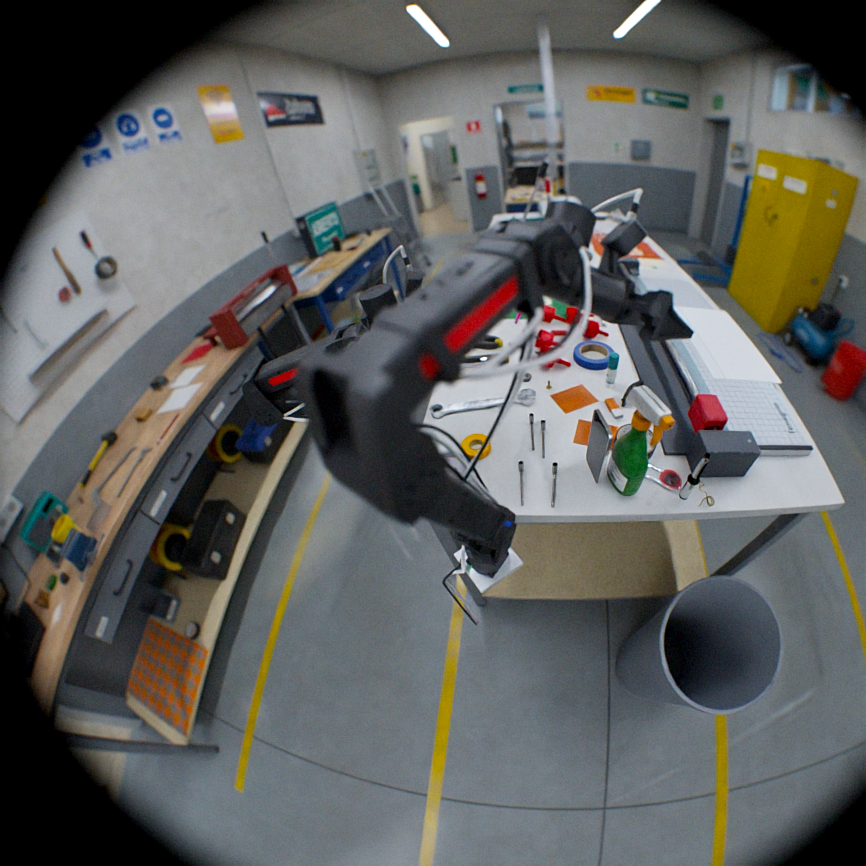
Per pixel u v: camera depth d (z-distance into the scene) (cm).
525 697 108.9
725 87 207.9
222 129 128.7
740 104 201.0
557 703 105.8
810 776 59.0
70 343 80.8
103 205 76.9
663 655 63.2
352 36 156.3
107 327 99.6
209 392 119.3
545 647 120.9
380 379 17.0
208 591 129.1
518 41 230.0
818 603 104.7
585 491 62.8
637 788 78.6
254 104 143.4
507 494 64.6
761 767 69.9
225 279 176.8
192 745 81.0
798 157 133.5
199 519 136.6
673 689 58.0
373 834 74.2
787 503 53.4
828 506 51.5
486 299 23.5
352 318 289.6
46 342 68.4
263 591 146.7
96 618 59.4
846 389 169.8
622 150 367.3
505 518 45.3
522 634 125.6
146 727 91.8
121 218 90.1
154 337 131.2
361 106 287.2
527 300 31.0
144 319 122.4
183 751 74.3
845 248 153.4
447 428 77.9
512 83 306.6
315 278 194.7
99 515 71.4
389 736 102.0
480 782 88.5
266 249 210.0
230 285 182.5
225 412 128.3
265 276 143.7
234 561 139.5
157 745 64.8
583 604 130.1
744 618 73.3
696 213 406.5
